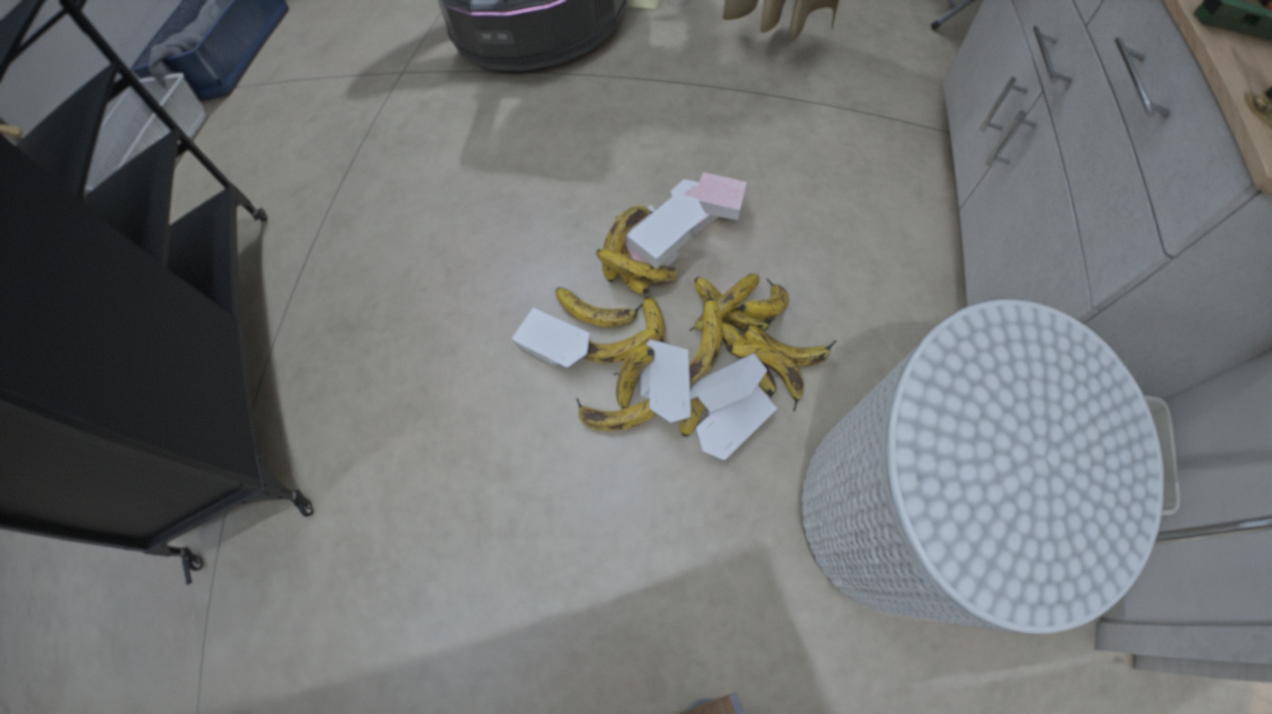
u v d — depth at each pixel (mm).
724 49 1417
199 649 860
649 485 1043
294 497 928
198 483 720
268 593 920
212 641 870
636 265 1077
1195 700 928
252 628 892
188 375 710
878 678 950
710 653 954
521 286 1156
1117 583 540
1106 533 559
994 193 1018
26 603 802
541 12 1145
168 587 892
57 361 419
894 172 1307
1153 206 554
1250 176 391
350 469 1014
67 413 420
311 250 1164
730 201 1155
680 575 995
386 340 1103
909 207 1275
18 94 737
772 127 1328
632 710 914
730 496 1045
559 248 1188
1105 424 598
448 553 980
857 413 781
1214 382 785
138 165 765
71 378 440
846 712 928
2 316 332
